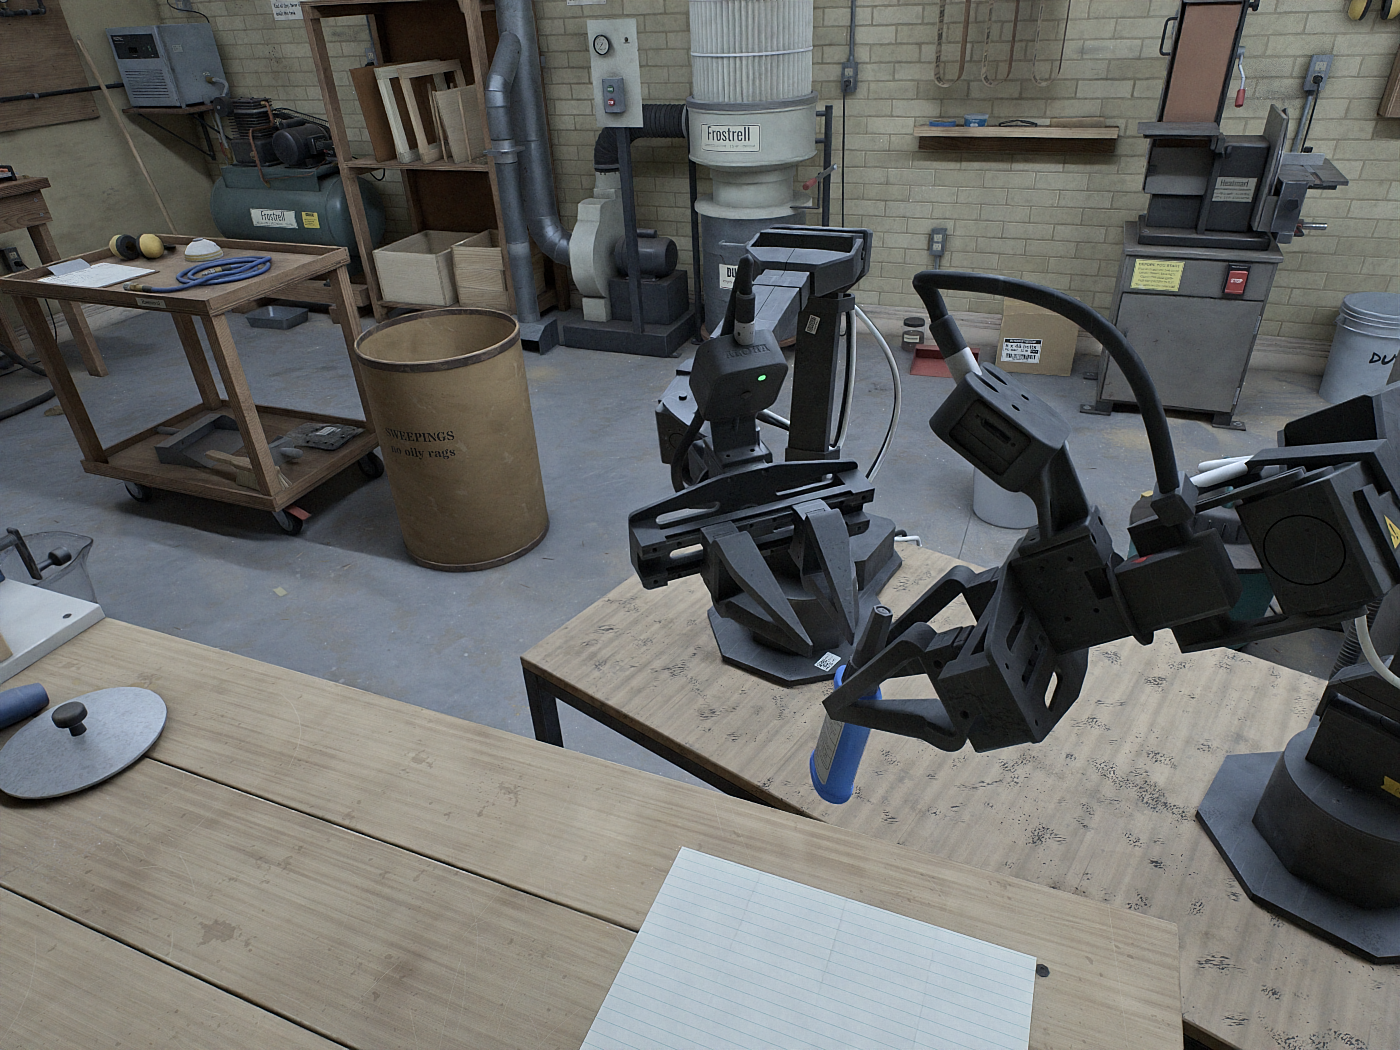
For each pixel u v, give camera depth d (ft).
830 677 3.160
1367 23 9.973
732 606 1.654
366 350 8.359
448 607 8.232
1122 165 11.552
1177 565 1.139
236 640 7.949
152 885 2.251
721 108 11.007
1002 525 8.940
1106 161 11.598
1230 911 2.334
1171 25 10.643
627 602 3.616
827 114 11.522
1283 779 2.401
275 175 14.945
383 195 16.170
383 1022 1.924
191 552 9.261
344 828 2.391
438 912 2.148
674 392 2.037
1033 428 1.147
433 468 8.125
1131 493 9.434
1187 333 10.241
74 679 2.959
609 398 12.211
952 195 12.513
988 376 1.213
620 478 10.226
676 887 2.175
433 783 2.500
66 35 14.618
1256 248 9.742
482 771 2.530
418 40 14.272
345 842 2.339
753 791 2.792
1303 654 7.166
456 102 13.411
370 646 7.790
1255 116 10.772
